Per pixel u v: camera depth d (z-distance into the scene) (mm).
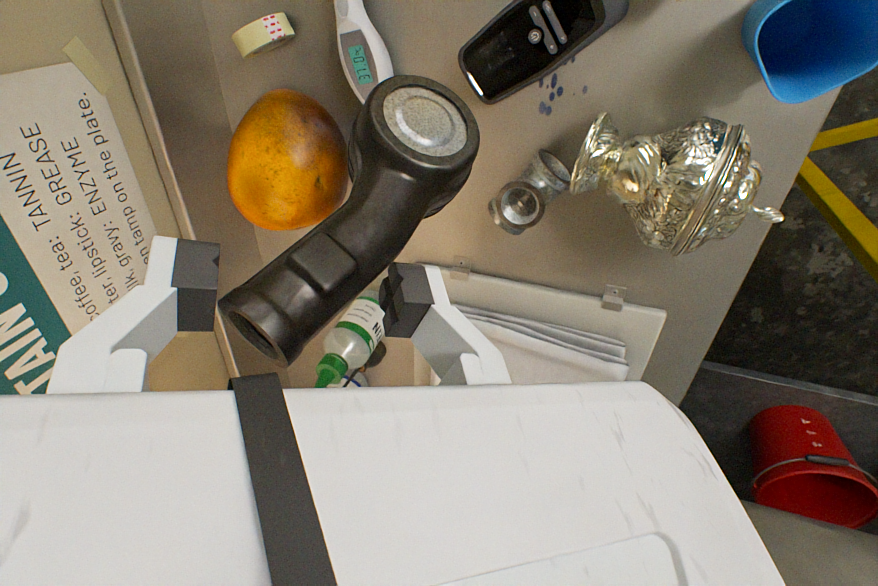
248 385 87
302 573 66
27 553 61
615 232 490
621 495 107
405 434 94
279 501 72
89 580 62
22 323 397
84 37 401
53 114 388
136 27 415
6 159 362
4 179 364
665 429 125
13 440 68
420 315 136
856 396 1288
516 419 108
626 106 420
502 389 113
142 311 96
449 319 131
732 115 401
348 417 91
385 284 145
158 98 450
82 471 69
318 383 524
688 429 127
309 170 443
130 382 86
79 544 64
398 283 137
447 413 101
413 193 136
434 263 579
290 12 456
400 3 424
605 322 542
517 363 573
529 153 468
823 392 1295
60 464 68
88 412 74
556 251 522
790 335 1443
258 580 70
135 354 90
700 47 380
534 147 464
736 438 1471
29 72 366
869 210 1190
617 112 425
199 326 117
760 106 392
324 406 91
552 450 106
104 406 76
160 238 110
